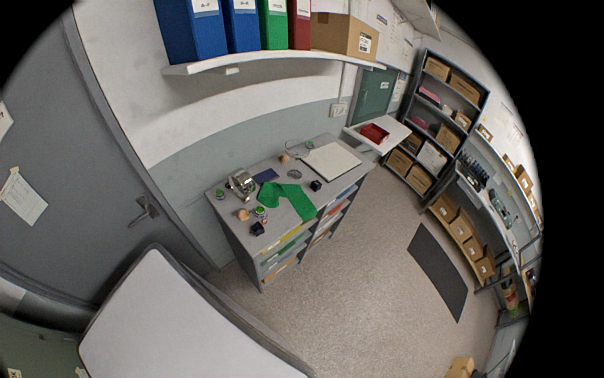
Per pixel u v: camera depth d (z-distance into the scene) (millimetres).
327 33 281
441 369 690
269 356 403
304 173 787
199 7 106
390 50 552
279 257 986
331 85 675
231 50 216
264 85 527
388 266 1425
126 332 438
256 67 448
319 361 1106
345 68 589
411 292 1248
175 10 113
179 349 419
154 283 528
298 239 1030
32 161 200
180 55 223
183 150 563
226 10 134
